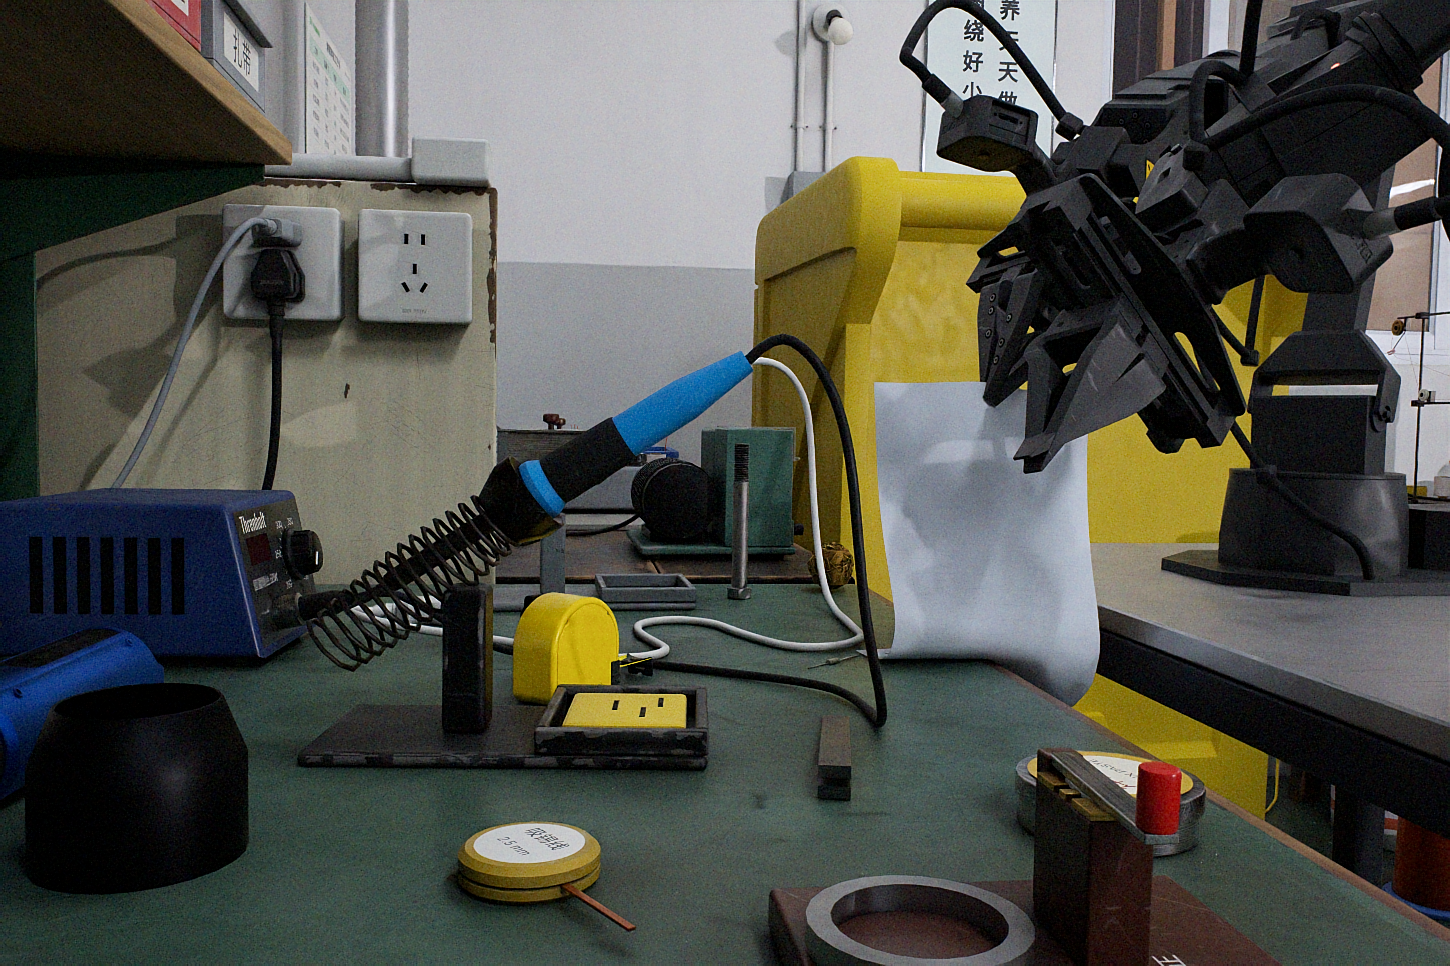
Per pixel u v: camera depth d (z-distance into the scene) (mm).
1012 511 705
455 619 486
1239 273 560
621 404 2837
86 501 625
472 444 968
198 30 671
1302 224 504
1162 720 1967
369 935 314
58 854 338
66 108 736
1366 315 918
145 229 927
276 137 850
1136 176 714
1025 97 2910
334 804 417
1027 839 394
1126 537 1930
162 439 938
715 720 541
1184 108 732
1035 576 698
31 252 879
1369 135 590
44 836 340
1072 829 282
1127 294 558
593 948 309
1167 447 608
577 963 300
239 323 940
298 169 939
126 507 619
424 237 935
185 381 937
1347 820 1185
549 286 2799
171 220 929
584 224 2801
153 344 933
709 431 1232
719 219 2840
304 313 911
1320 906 344
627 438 484
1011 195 1724
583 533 1347
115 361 930
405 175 950
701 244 2838
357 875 354
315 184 941
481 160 935
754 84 2831
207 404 940
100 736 340
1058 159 739
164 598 622
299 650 682
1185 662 671
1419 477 3110
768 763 476
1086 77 2933
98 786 336
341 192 944
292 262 895
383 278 917
